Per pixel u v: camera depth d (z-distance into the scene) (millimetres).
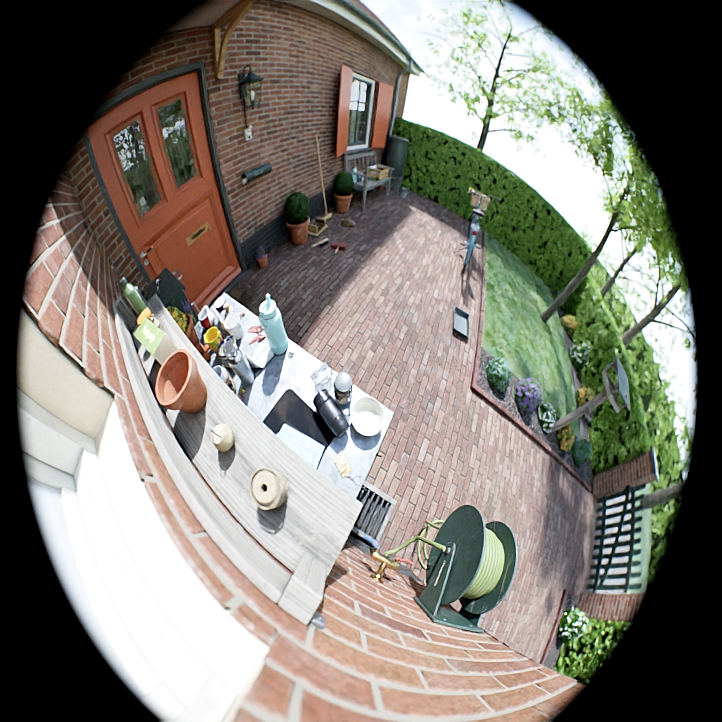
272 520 354
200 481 298
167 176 831
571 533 1222
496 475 1579
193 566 142
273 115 1317
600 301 2057
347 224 3021
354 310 2219
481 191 3487
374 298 2339
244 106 975
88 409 135
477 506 1450
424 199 4361
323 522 368
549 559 1134
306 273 2422
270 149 1614
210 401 440
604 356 1802
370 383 1861
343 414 750
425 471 1569
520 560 1188
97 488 108
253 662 103
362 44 1183
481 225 4089
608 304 6366
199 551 173
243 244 2094
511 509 1430
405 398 1835
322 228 2886
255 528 340
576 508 1364
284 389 831
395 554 1269
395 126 3372
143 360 451
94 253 324
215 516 248
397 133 3541
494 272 3141
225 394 455
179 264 1439
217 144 1046
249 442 416
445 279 2729
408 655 199
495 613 973
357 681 116
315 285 2336
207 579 142
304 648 144
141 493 157
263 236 2342
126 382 272
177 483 233
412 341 2126
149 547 129
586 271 1596
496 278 3051
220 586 150
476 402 1900
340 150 2458
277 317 745
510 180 2812
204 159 1070
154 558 125
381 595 467
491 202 3507
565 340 2775
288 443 728
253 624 132
